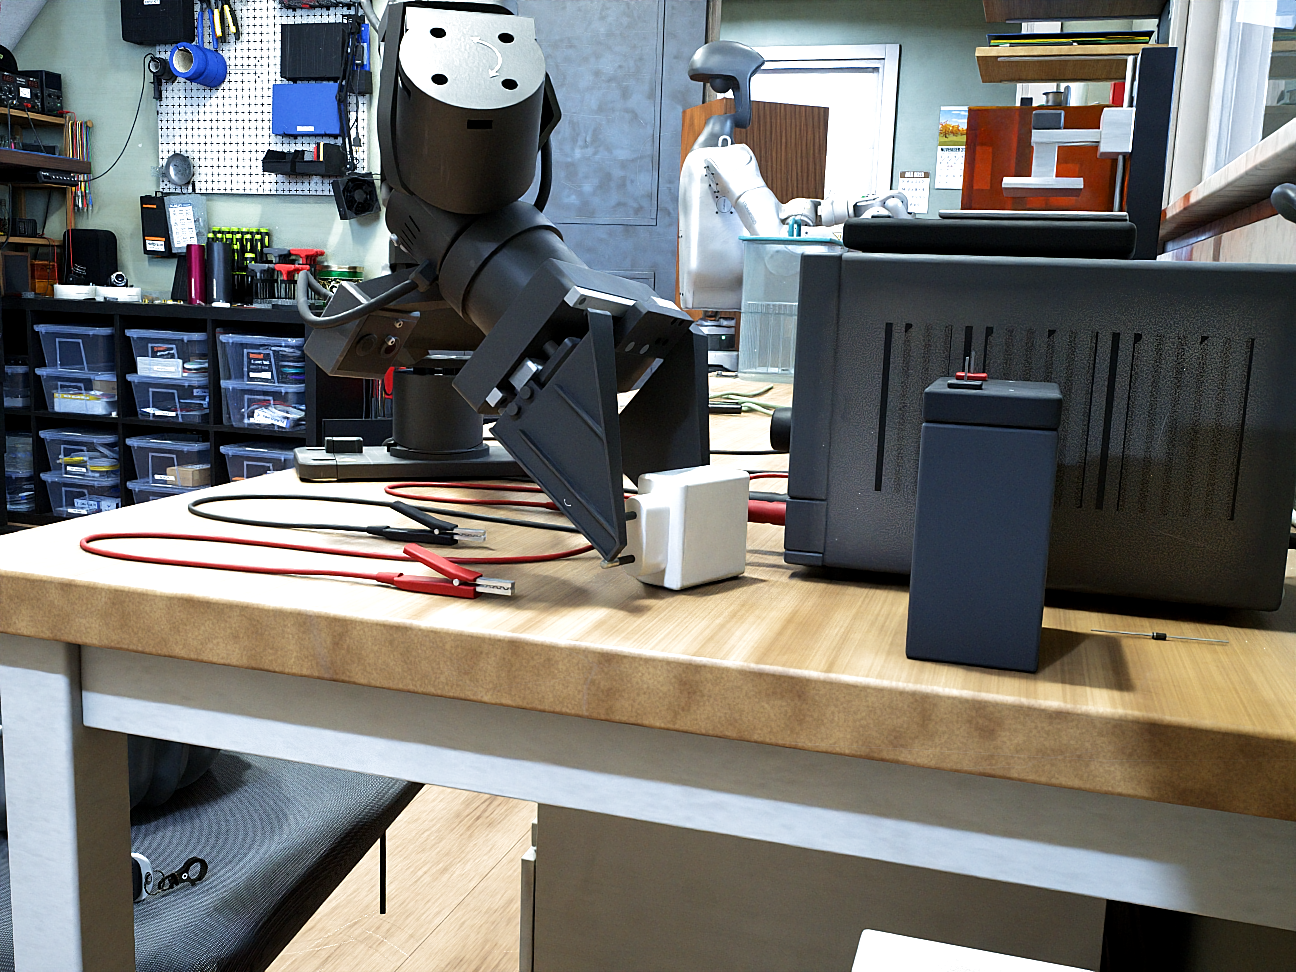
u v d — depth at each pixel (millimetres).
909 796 458
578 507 513
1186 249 1541
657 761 486
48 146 4337
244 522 649
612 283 551
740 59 2187
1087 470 523
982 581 440
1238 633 505
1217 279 498
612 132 3720
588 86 3717
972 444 434
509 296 544
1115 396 516
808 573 584
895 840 462
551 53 3730
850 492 555
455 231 556
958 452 436
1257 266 493
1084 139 1286
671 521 533
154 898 794
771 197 2081
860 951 384
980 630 443
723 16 6708
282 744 539
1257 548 508
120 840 604
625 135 3712
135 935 750
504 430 528
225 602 503
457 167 516
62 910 581
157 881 816
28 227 4244
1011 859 450
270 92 4107
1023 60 2290
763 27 6653
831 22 6544
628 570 531
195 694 549
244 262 4166
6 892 795
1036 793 443
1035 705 412
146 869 784
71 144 4366
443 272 560
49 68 4380
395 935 1666
